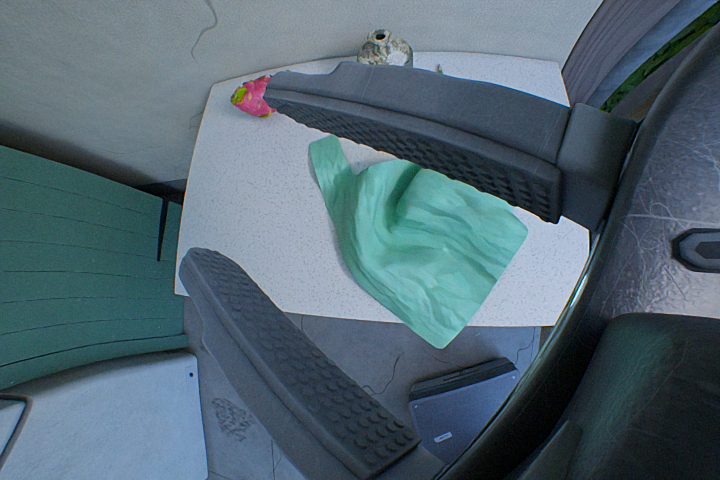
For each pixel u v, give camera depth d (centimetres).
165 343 129.7
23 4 39.3
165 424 109.1
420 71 6.1
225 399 138.5
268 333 8.1
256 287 10.7
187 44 45.6
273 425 6.1
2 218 68.0
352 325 130.4
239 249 52.0
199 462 126.0
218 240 53.3
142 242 118.4
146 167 115.3
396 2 38.7
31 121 71.9
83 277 86.3
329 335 131.9
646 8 33.2
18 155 70.1
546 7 34.1
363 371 126.6
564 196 5.1
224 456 134.3
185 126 81.4
